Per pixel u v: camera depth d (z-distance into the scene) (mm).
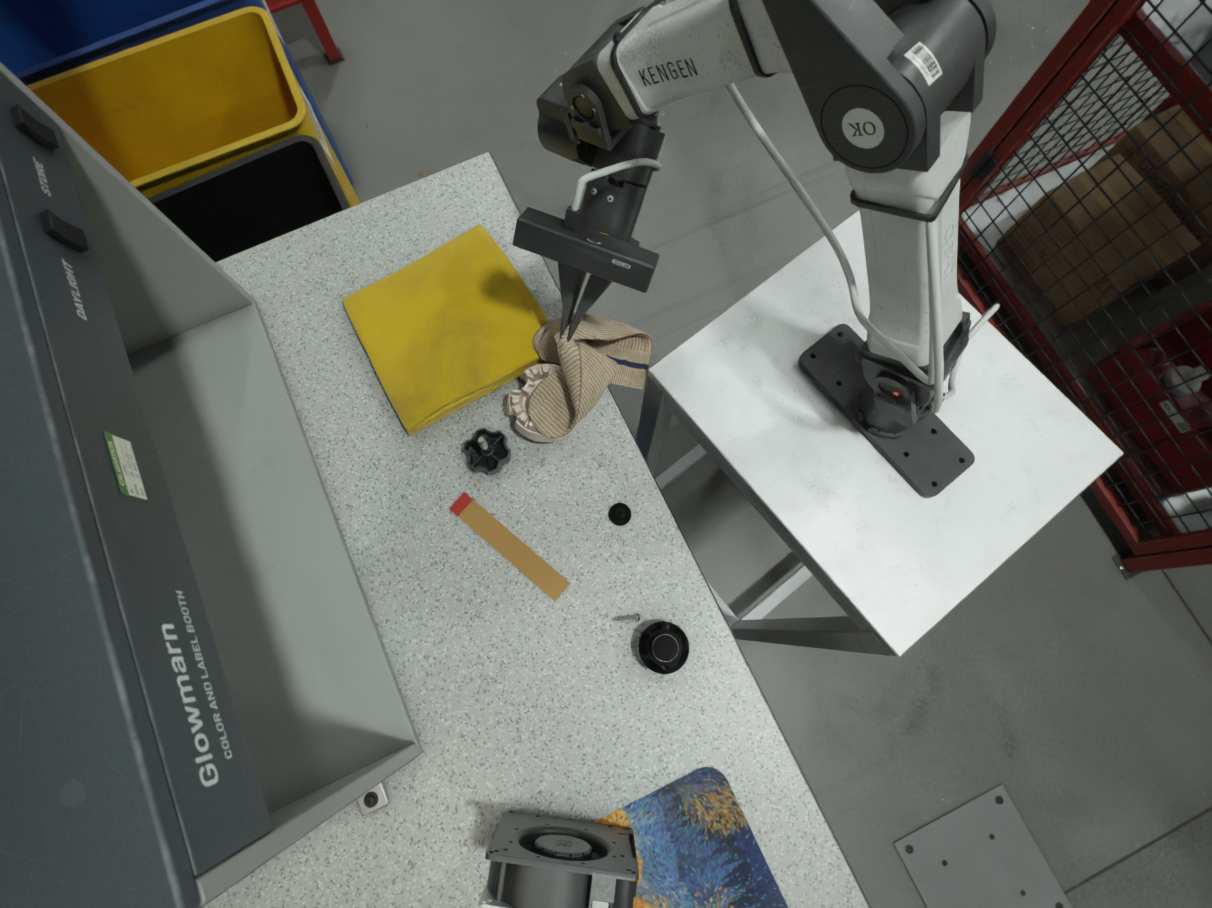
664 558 678
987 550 655
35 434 327
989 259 1622
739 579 1556
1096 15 1091
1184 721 1462
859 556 655
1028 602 1532
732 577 1557
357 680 642
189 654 353
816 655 1510
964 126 402
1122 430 1508
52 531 314
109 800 284
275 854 349
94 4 1382
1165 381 1397
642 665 652
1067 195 1432
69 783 286
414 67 1941
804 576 1423
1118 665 1494
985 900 1378
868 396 651
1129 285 1381
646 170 603
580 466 704
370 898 605
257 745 628
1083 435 682
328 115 1904
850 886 601
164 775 297
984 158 1411
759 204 1807
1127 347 1405
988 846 1403
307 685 641
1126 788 1430
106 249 592
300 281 765
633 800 622
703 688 646
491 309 728
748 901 599
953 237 462
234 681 643
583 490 697
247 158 1139
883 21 344
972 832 1410
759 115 1880
